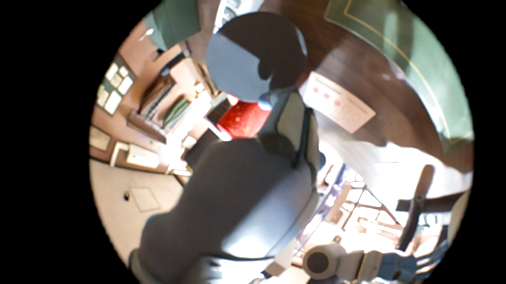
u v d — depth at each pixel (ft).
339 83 0.335
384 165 0.461
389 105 0.253
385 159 0.432
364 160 0.564
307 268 0.411
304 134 0.166
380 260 0.224
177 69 3.291
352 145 0.550
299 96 0.172
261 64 0.268
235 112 0.467
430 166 0.206
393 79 0.180
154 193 4.027
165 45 0.220
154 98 2.827
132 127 2.200
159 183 5.162
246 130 0.502
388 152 0.390
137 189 2.697
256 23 0.175
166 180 6.253
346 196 3.563
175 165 7.641
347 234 10.056
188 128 7.029
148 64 1.507
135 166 3.236
